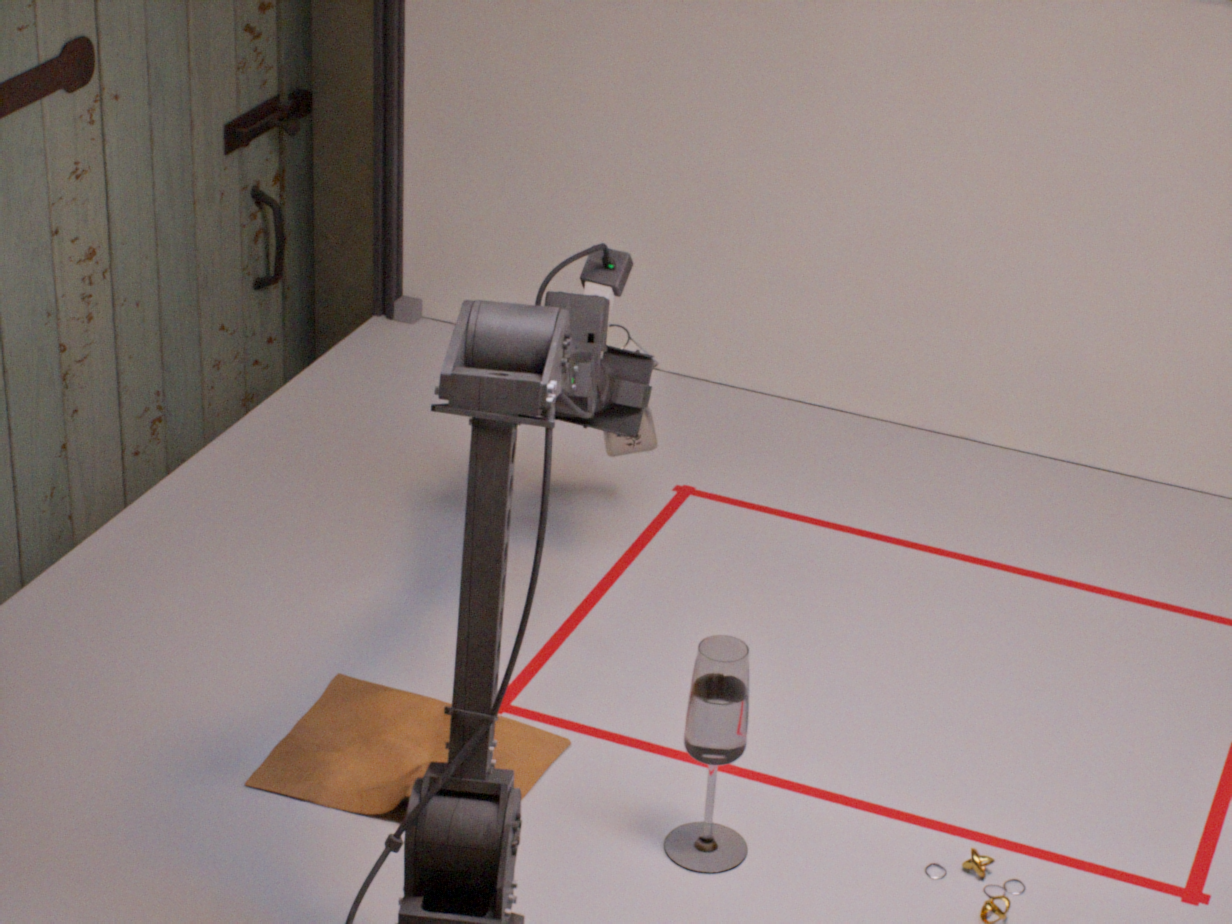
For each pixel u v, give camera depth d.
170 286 3.129
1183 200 2.685
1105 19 2.625
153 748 2.246
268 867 2.098
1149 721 2.393
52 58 2.756
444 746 2.268
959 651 2.488
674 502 2.734
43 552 2.988
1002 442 2.908
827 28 2.750
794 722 2.351
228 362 3.328
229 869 2.092
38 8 2.707
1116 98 2.661
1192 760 2.336
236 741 2.264
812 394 2.976
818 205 2.856
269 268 3.376
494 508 1.825
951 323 2.861
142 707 2.304
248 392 3.405
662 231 2.950
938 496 2.788
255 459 2.764
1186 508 2.800
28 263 2.806
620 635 2.474
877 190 2.818
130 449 3.130
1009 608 2.571
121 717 2.287
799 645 2.478
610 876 2.117
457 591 2.531
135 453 3.144
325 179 3.423
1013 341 2.841
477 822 1.868
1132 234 2.726
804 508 2.741
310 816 2.167
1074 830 2.221
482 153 2.995
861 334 2.912
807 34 2.762
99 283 2.965
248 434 2.817
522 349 1.860
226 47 3.119
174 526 2.615
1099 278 2.765
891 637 2.504
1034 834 2.212
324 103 3.365
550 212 2.998
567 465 2.798
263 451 2.782
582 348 2.329
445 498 2.710
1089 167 2.709
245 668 2.376
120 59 2.888
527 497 2.724
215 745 2.256
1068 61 2.662
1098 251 2.750
